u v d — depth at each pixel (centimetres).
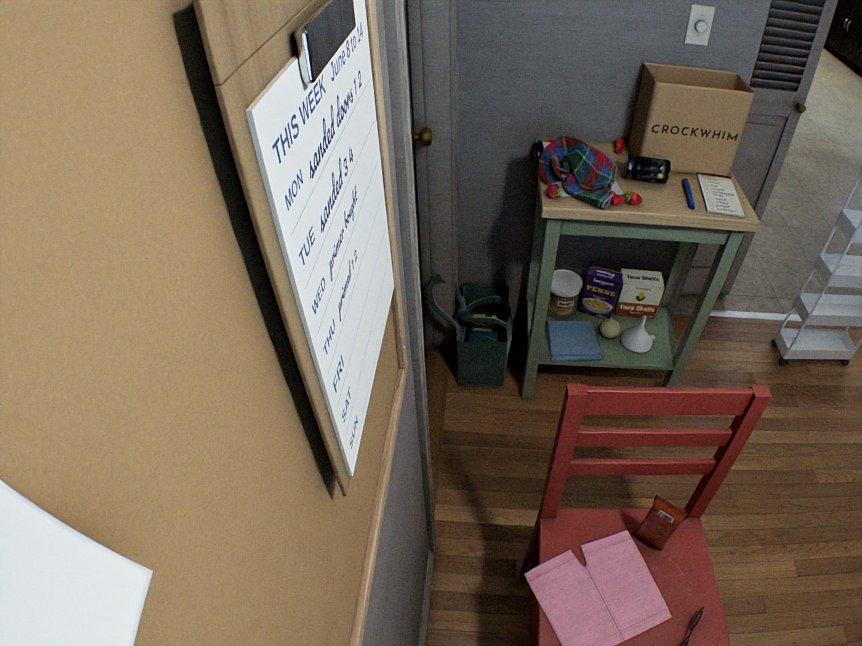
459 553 161.4
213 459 20.5
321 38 23.5
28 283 10.9
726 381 204.2
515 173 177.5
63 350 12.1
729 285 233.4
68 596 11.2
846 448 178.7
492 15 141.7
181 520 18.0
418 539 120.2
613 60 146.8
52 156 11.2
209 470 20.2
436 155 159.6
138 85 14.2
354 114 33.1
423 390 100.2
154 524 16.3
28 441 10.9
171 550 17.2
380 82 43.9
